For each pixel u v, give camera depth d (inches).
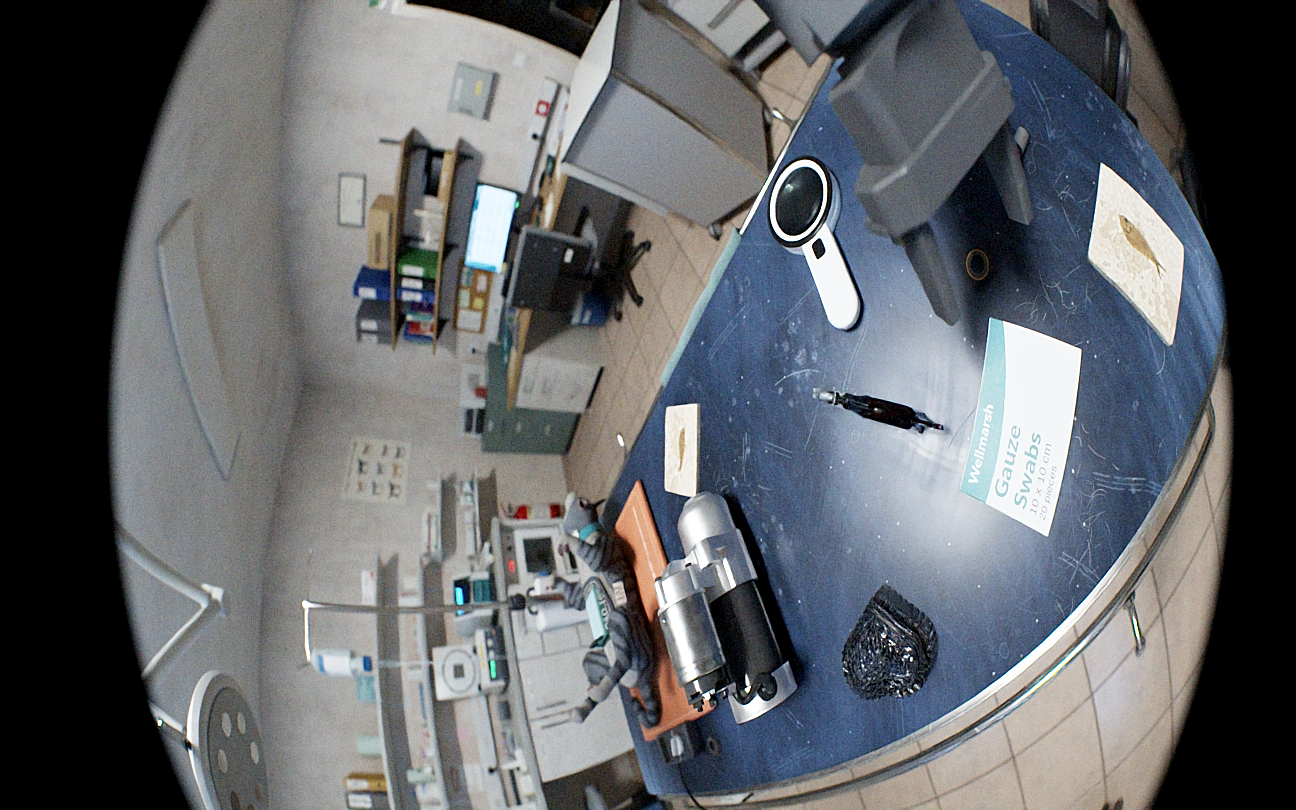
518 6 146.53
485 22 51.36
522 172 78.60
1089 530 5.29
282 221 45.78
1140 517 3.13
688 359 24.91
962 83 3.55
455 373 110.22
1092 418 5.47
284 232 47.84
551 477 123.57
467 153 70.00
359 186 57.47
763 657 15.01
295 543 55.36
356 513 73.69
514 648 65.92
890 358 13.05
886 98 4.13
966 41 3.13
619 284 93.40
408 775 47.01
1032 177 6.81
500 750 66.28
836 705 13.73
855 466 14.34
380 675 53.77
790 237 16.52
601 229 102.17
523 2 146.13
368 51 39.19
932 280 5.76
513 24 153.26
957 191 9.90
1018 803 14.46
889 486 12.89
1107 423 4.85
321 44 28.94
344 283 69.48
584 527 29.80
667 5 41.93
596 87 34.85
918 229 5.22
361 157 53.79
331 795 31.67
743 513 19.95
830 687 14.17
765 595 18.17
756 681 13.77
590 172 48.59
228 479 29.42
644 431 29.50
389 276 74.03
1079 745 9.84
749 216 22.43
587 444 116.13
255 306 39.84
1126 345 3.92
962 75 3.48
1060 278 6.41
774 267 18.62
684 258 74.88
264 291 43.40
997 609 8.29
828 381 15.71
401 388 101.83
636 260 93.48
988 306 9.26
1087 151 4.10
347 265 67.29
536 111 69.75
